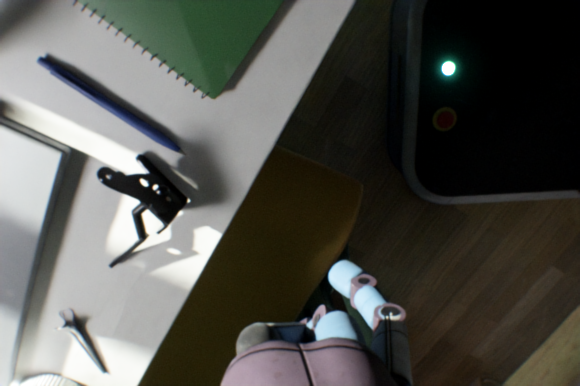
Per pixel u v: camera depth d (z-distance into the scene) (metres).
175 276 0.451
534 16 0.786
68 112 0.379
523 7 0.779
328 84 1.086
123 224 0.426
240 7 0.334
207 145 0.392
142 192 0.362
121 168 0.401
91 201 0.415
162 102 0.376
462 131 0.881
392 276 1.324
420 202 1.221
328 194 0.703
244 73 0.366
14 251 0.412
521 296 1.357
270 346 0.170
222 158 0.397
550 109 0.860
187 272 0.449
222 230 0.429
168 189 0.398
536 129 0.878
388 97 1.015
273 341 0.174
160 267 0.446
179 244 0.435
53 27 0.349
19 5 0.341
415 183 0.929
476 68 0.829
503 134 0.883
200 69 0.354
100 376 0.510
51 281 0.454
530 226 1.253
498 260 1.301
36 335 0.485
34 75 0.365
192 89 0.372
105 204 0.417
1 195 0.388
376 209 1.230
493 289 1.345
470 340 1.430
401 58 0.883
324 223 0.702
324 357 0.164
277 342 0.172
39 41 0.353
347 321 0.190
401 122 0.913
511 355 1.460
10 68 0.362
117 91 0.372
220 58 0.350
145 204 0.364
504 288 1.344
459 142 0.890
